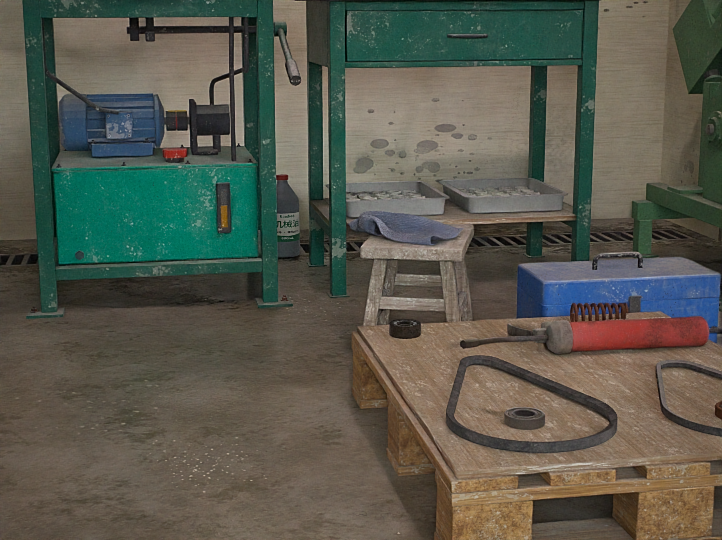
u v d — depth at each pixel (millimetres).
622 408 1925
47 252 3044
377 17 3128
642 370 2124
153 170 3094
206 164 3111
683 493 1733
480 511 1683
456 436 1804
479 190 3580
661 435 1805
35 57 2942
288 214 3741
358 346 2353
